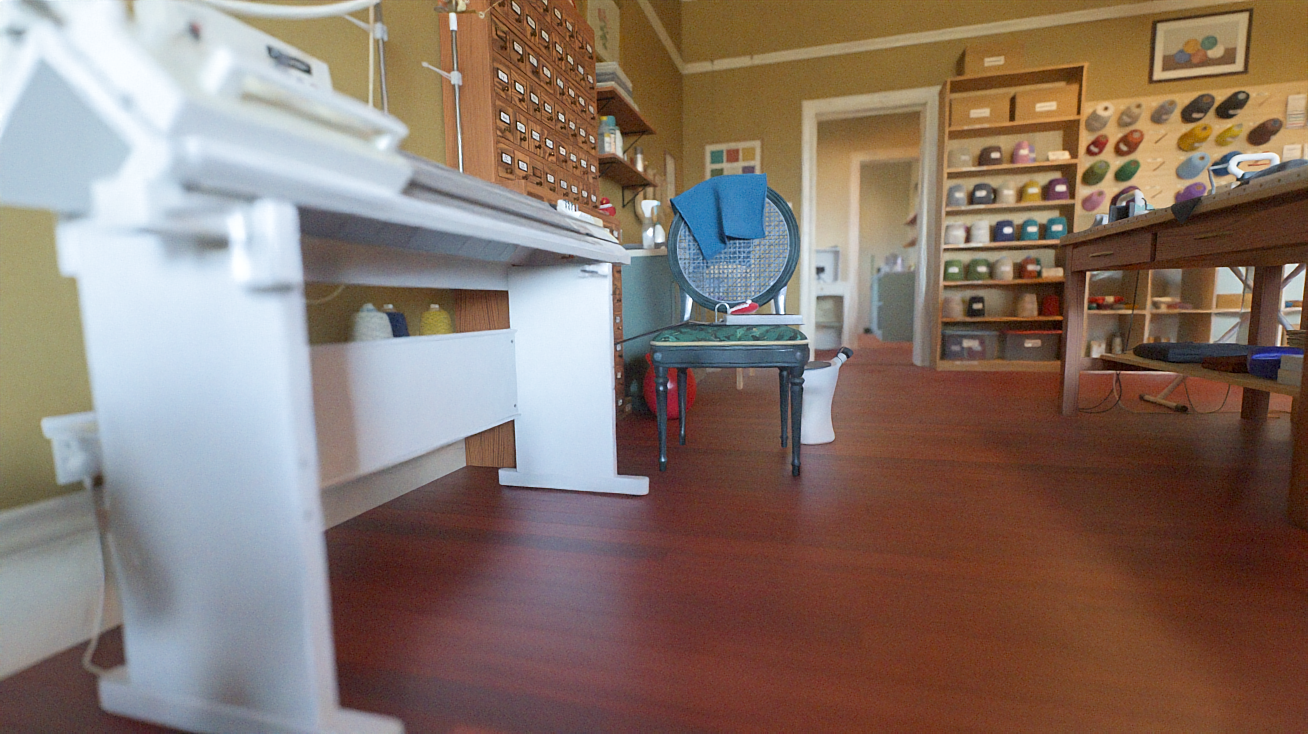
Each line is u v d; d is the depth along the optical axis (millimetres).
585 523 1463
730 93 5005
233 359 663
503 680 852
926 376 4159
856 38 4692
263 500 674
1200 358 2175
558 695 816
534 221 1256
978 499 1582
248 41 959
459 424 1453
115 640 977
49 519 942
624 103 3056
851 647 916
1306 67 3963
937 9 4516
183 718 750
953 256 4653
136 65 508
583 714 777
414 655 918
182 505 711
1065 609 1015
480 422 1543
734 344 1772
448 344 1406
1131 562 1189
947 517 1455
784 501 1597
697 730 744
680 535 1375
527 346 1701
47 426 905
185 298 672
